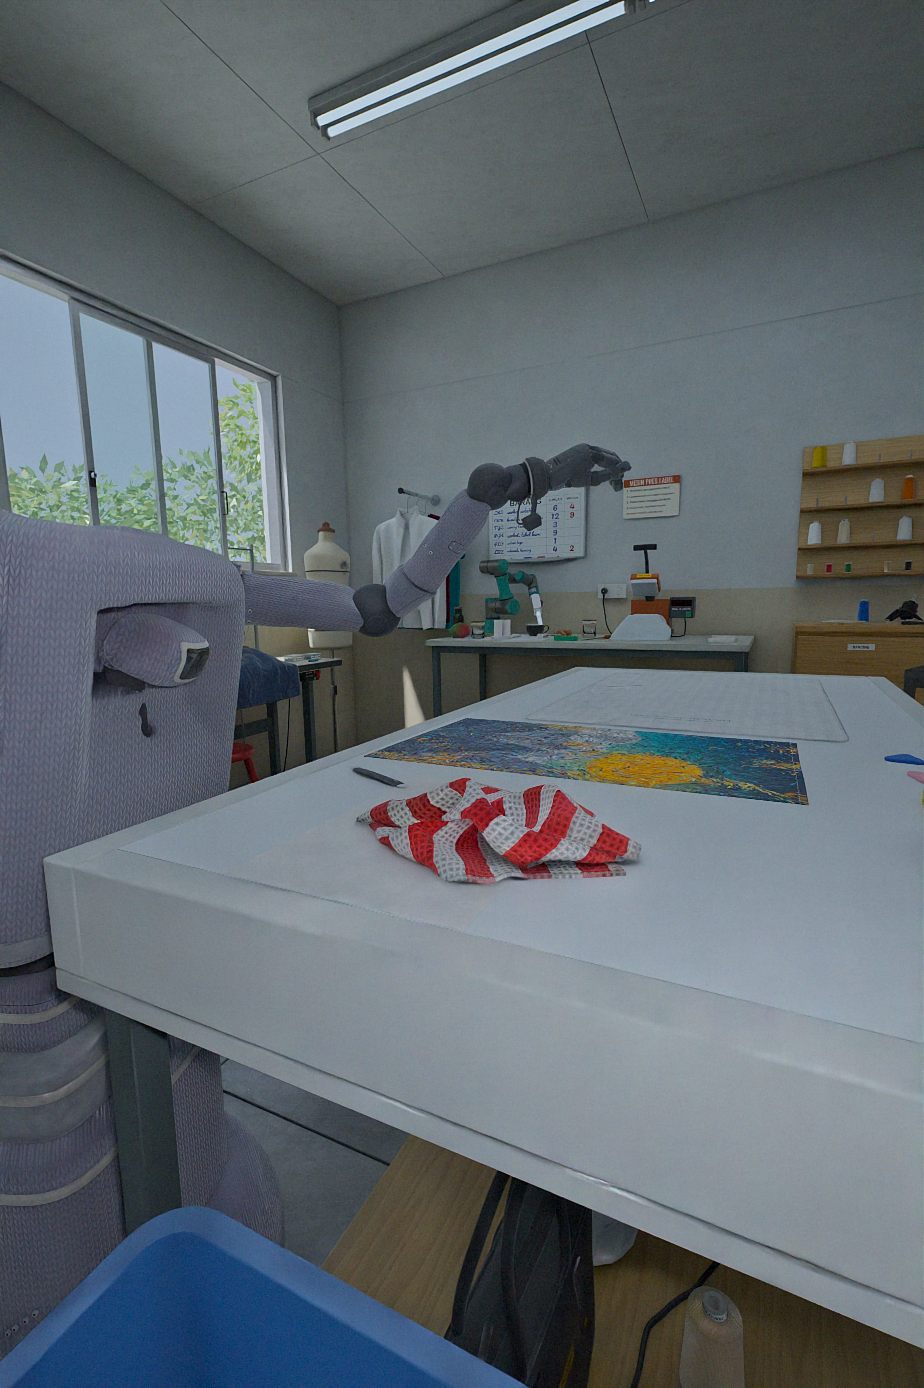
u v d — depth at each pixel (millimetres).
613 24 2171
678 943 384
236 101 2474
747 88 2453
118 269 2808
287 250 3513
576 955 373
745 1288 812
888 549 3022
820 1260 291
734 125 2642
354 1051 403
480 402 3841
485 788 696
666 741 917
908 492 2902
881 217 2886
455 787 526
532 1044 344
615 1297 803
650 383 3406
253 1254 431
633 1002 328
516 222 3287
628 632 3147
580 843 503
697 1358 682
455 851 510
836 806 628
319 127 2613
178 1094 862
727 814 610
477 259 3635
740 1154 301
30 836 592
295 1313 408
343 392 4256
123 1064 553
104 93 2429
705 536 3388
